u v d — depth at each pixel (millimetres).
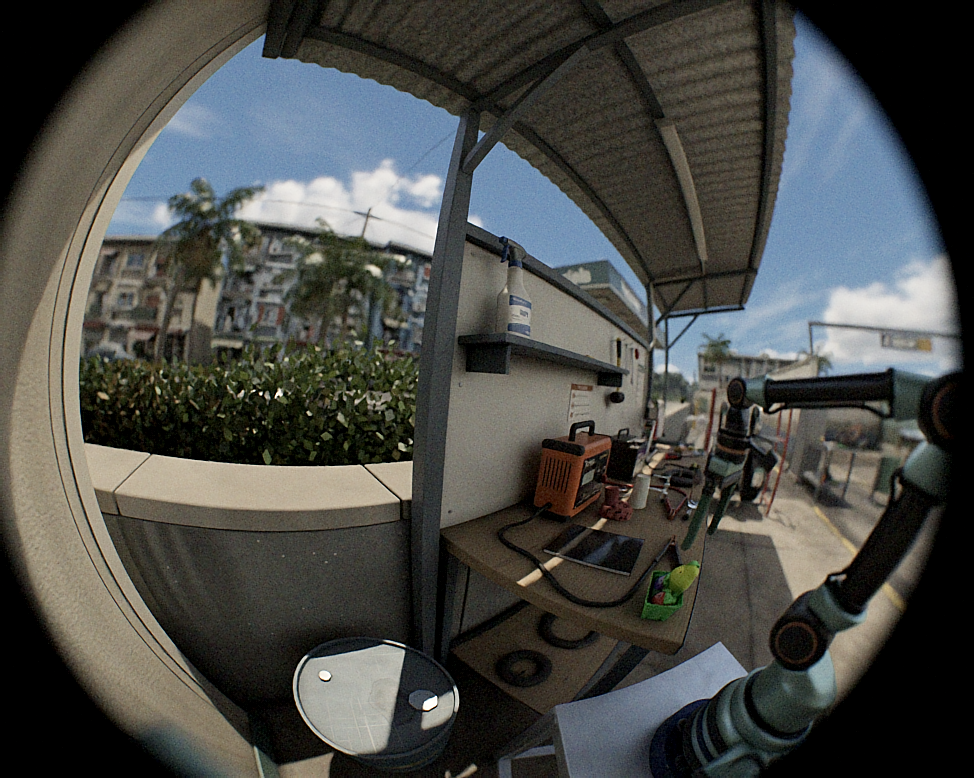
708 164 504
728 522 1436
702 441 5642
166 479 261
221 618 215
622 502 670
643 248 1444
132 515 131
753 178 391
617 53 214
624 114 468
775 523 959
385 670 312
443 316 553
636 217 1138
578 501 690
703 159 490
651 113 411
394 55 300
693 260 1354
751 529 1116
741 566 763
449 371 571
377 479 704
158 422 517
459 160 545
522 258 668
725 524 1428
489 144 497
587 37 180
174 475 294
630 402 1544
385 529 564
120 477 145
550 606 349
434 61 361
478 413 689
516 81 405
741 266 1120
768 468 155
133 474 187
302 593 399
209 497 308
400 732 128
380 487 636
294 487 512
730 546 1066
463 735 244
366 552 528
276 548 381
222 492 352
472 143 563
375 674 290
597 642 589
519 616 863
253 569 329
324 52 224
